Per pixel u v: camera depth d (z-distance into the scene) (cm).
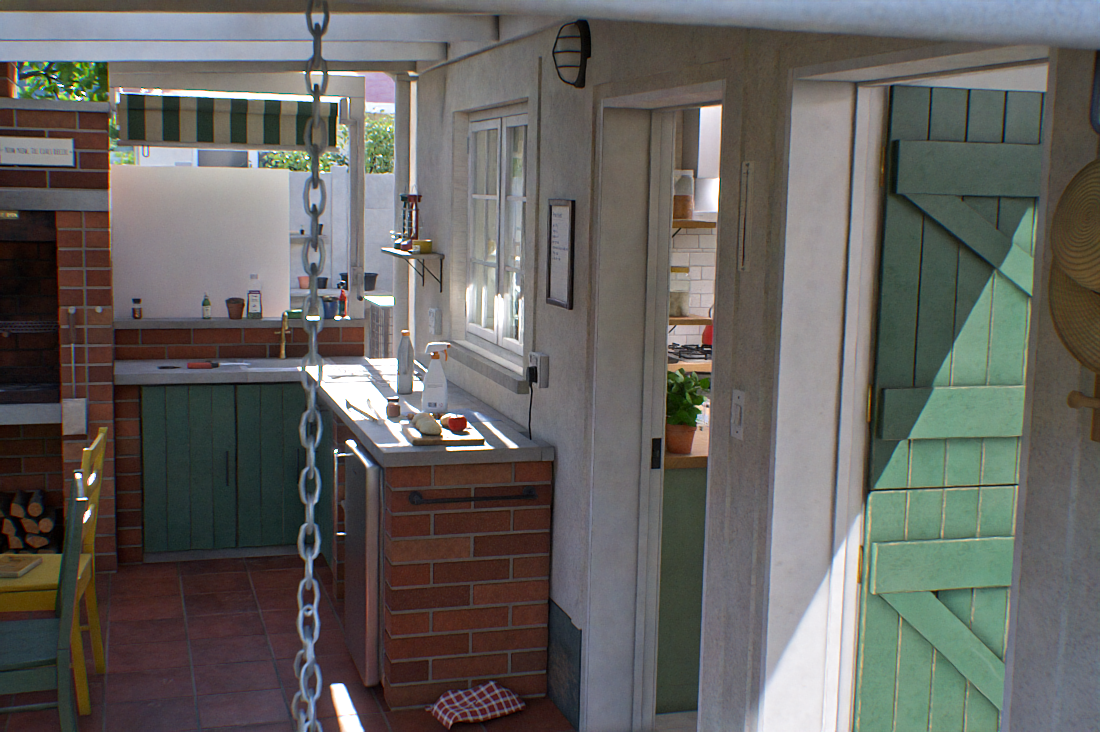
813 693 317.9
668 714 461.9
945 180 304.1
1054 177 212.2
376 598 465.7
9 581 444.8
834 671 317.6
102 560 609.0
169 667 495.3
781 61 299.8
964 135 306.0
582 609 440.4
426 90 654.7
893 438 309.5
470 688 466.9
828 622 315.9
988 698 326.6
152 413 617.0
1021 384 319.0
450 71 605.6
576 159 437.9
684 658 461.5
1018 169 308.6
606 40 408.5
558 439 461.9
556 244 457.7
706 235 750.2
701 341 758.1
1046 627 214.2
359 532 473.9
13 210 579.9
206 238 688.5
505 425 500.1
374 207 1192.8
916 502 315.7
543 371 470.5
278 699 467.3
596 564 432.1
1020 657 222.5
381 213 1195.2
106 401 600.6
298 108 665.1
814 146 298.7
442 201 625.8
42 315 642.8
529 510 463.9
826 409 308.6
